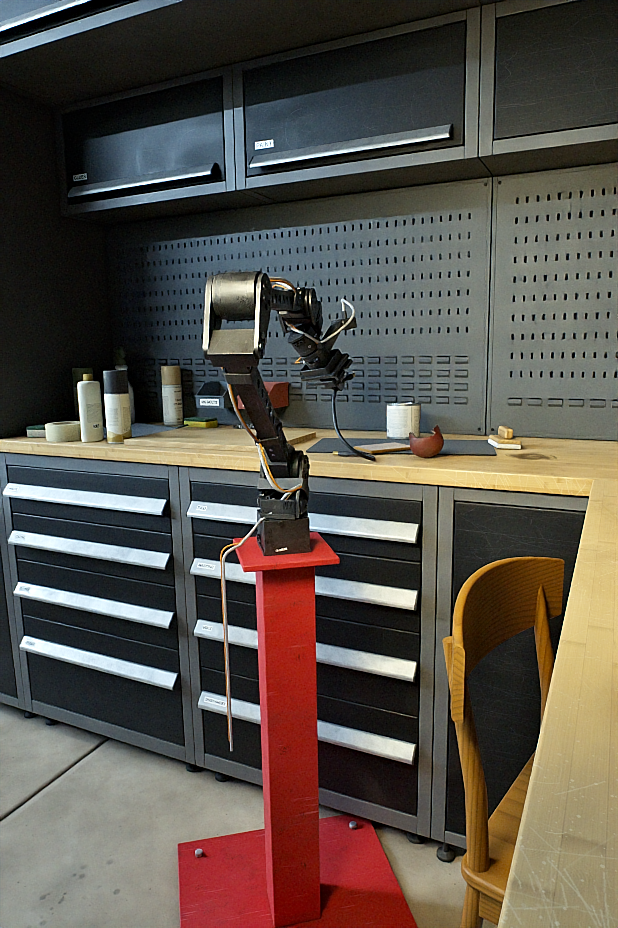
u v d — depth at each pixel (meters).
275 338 2.030
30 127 1.942
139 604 1.770
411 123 1.556
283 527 1.182
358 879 1.442
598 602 0.625
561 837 0.326
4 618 2.034
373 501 1.416
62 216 2.077
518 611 1.121
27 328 1.983
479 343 1.764
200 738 1.756
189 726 1.766
